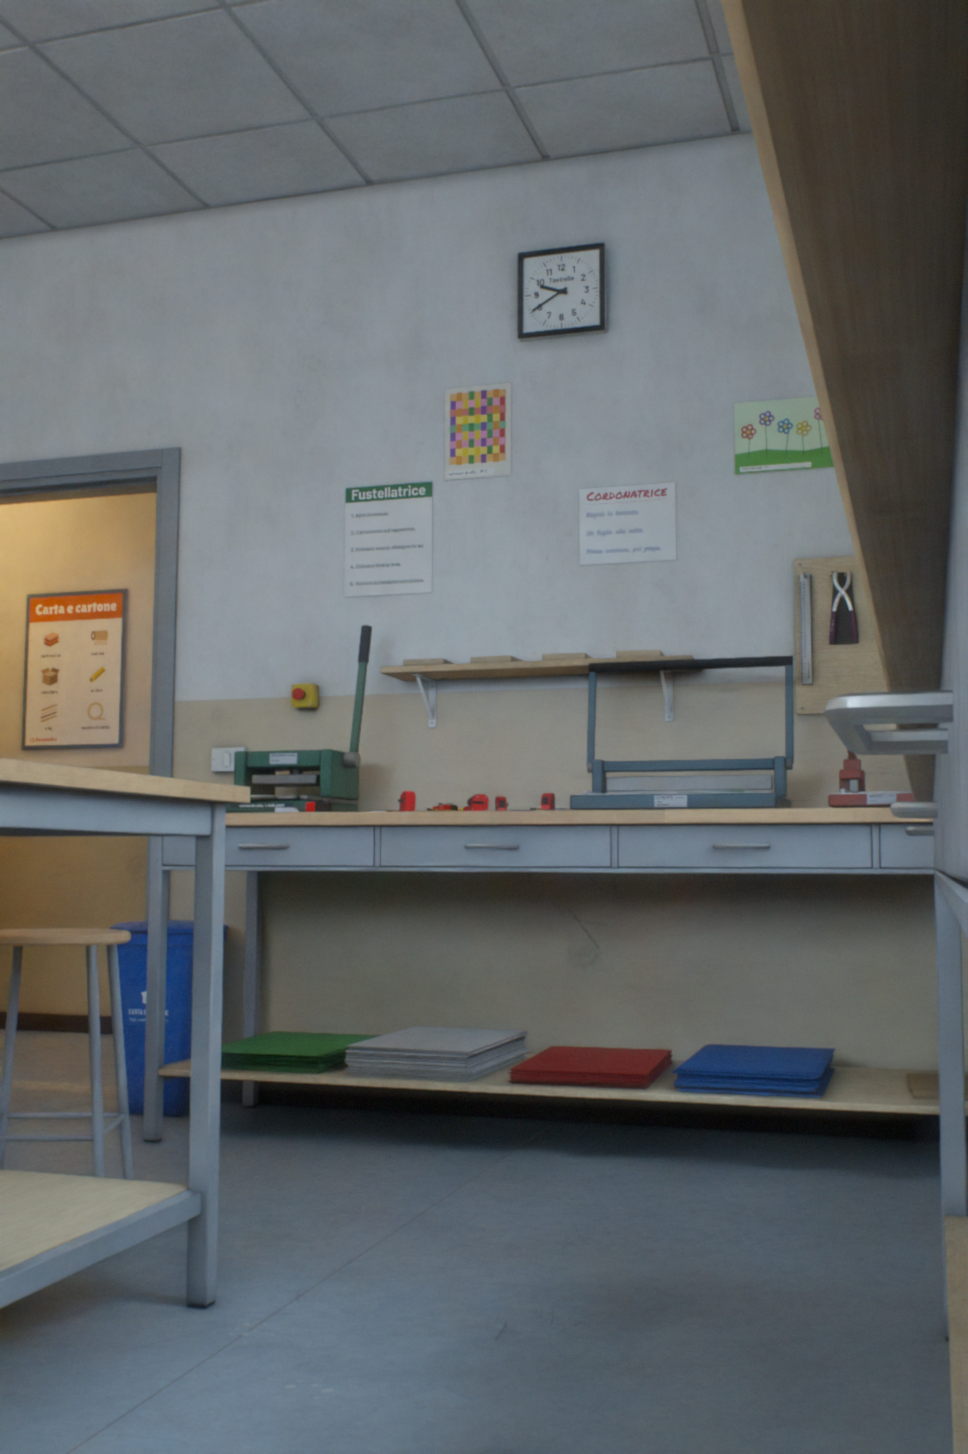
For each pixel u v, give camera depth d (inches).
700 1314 96.13
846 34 7.04
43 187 187.91
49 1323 93.50
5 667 266.29
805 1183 136.03
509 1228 118.94
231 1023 182.37
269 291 190.48
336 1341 90.42
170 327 194.35
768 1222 121.09
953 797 18.32
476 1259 109.51
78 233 200.05
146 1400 80.21
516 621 176.39
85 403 197.13
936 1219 122.06
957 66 7.32
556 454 176.88
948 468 14.78
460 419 180.81
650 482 173.13
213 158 180.18
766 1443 74.48
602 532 174.14
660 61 157.96
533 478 177.45
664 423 173.30
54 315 199.93
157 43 154.67
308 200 190.06
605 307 175.93
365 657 174.29
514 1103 170.49
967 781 11.78
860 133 8.01
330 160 180.70
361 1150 151.26
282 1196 130.05
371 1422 77.21
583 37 153.42
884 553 18.83
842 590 163.44
